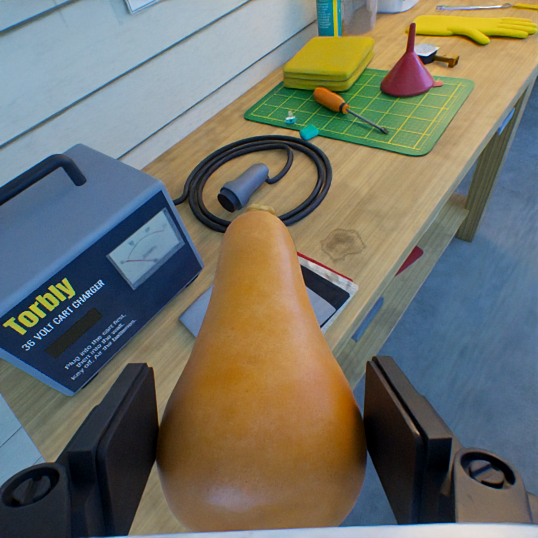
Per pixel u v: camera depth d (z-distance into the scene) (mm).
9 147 619
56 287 397
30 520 63
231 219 664
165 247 495
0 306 362
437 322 1423
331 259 565
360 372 1173
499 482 70
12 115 599
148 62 745
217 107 926
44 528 61
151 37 723
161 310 561
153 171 811
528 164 1875
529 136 2009
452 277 1537
